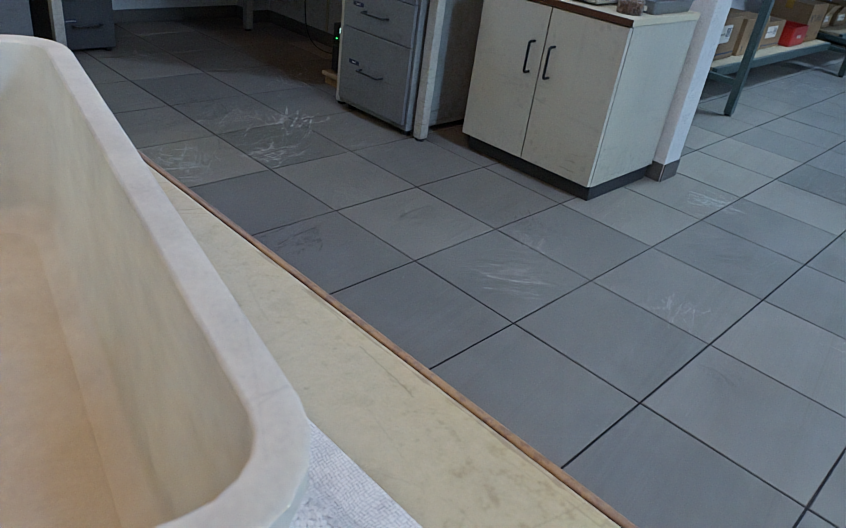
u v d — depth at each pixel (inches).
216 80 115.47
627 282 72.64
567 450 49.96
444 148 100.82
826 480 50.65
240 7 155.69
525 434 50.86
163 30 139.62
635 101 86.53
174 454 4.13
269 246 70.04
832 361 64.34
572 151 87.69
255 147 92.21
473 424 6.25
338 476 5.40
